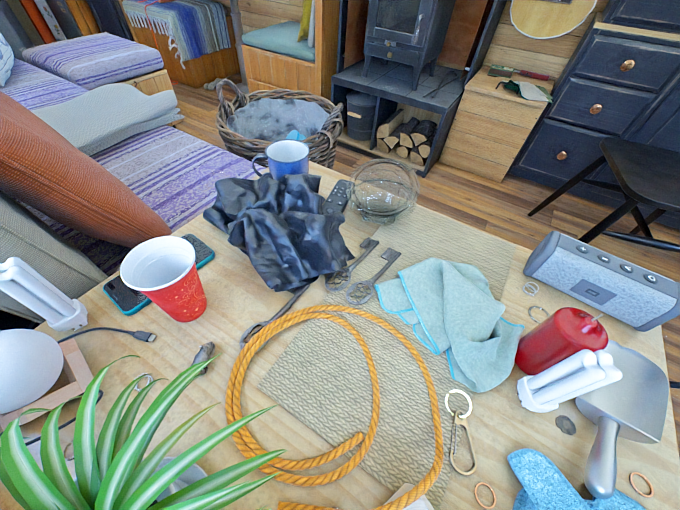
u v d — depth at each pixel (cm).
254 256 42.0
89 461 20.2
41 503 18.5
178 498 18.4
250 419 19.1
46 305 34.0
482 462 31.2
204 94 232.0
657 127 125.5
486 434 32.9
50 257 39.3
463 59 168.9
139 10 213.2
